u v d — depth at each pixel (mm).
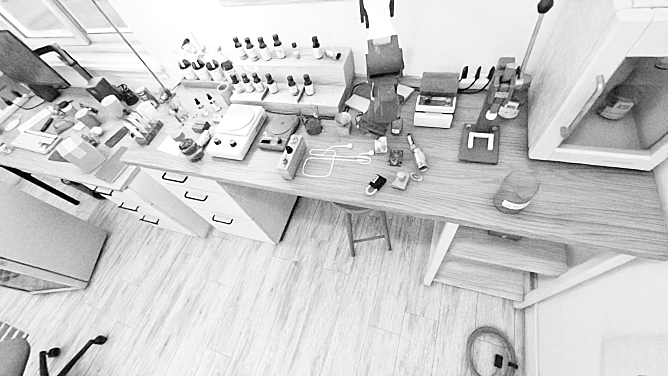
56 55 1744
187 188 1384
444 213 833
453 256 1498
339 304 1634
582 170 816
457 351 1409
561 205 778
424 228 1763
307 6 1048
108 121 1720
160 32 1370
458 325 1465
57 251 1866
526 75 857
